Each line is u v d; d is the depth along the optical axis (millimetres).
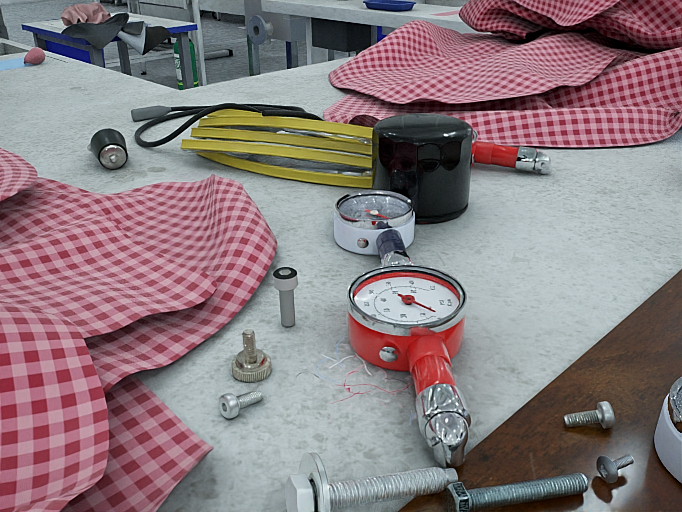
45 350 281
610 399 297
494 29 1040
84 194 480
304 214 497
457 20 1744
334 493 232
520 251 438
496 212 496
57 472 247
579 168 582
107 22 2038
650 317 358
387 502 250
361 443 279
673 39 793
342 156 554
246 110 625
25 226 421
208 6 7352
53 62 1292
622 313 367
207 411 298
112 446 275
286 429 287
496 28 1036
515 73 720
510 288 394
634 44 874
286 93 848
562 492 242
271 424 290
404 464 268
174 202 513
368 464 268
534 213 494
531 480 245
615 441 273
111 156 580
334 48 2186
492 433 279
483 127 654
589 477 255
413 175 458
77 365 282
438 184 461
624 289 391
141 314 332
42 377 273
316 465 226
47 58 1334
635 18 841
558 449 269
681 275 399
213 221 453
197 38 4141
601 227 470
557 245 445
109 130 598
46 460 252
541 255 432
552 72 791
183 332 346
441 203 469
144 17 2376
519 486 241
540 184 547
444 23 1765
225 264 398
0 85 1112
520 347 340
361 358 333
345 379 318
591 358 325
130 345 329
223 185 469
